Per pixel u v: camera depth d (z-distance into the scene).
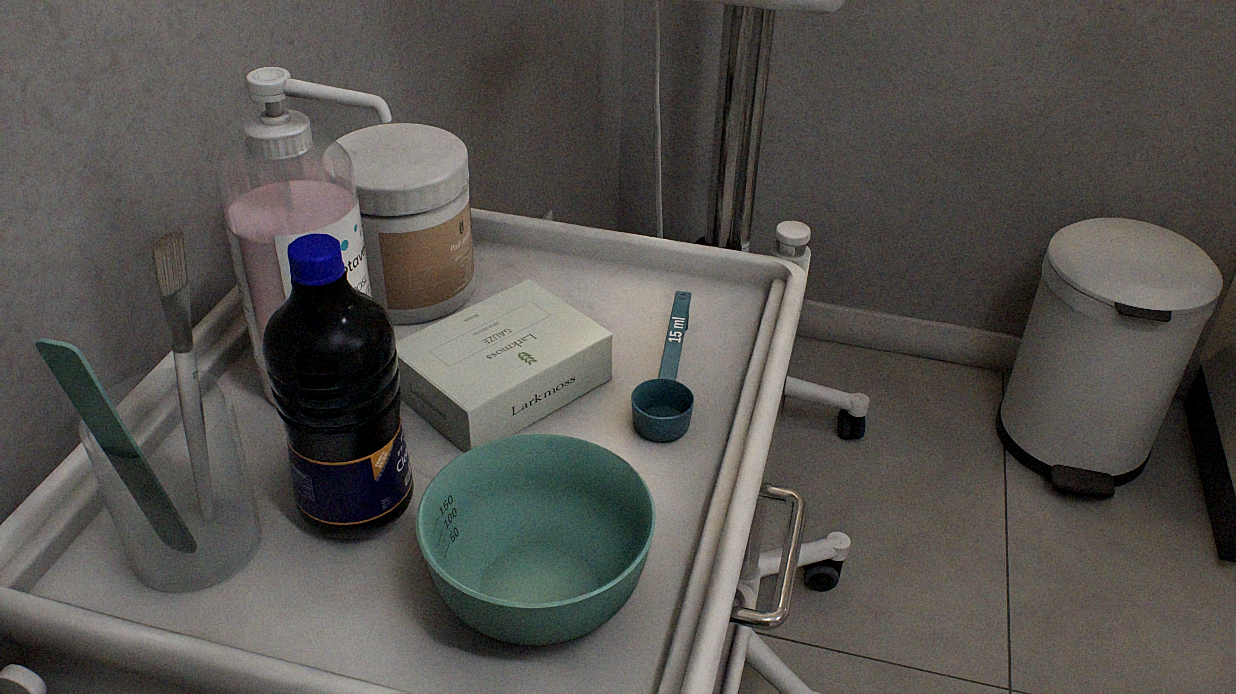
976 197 1.823
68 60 0.592
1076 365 1.648
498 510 0.562
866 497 1.732
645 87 1.863
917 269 1.932
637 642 0.521
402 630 0.523
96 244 0.641
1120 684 1.460
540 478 0.564
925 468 1.789
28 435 0.613
